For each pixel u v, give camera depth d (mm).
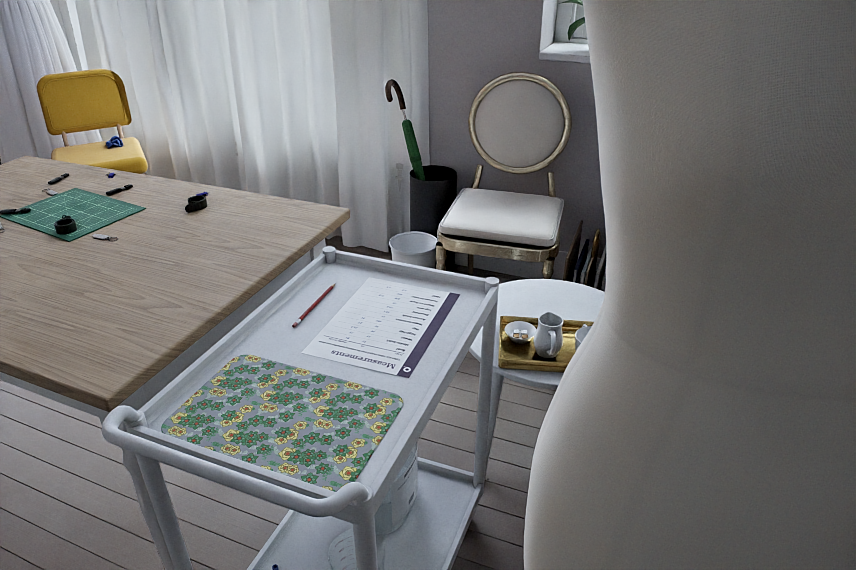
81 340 1069
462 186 2735
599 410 468
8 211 1535
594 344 488
